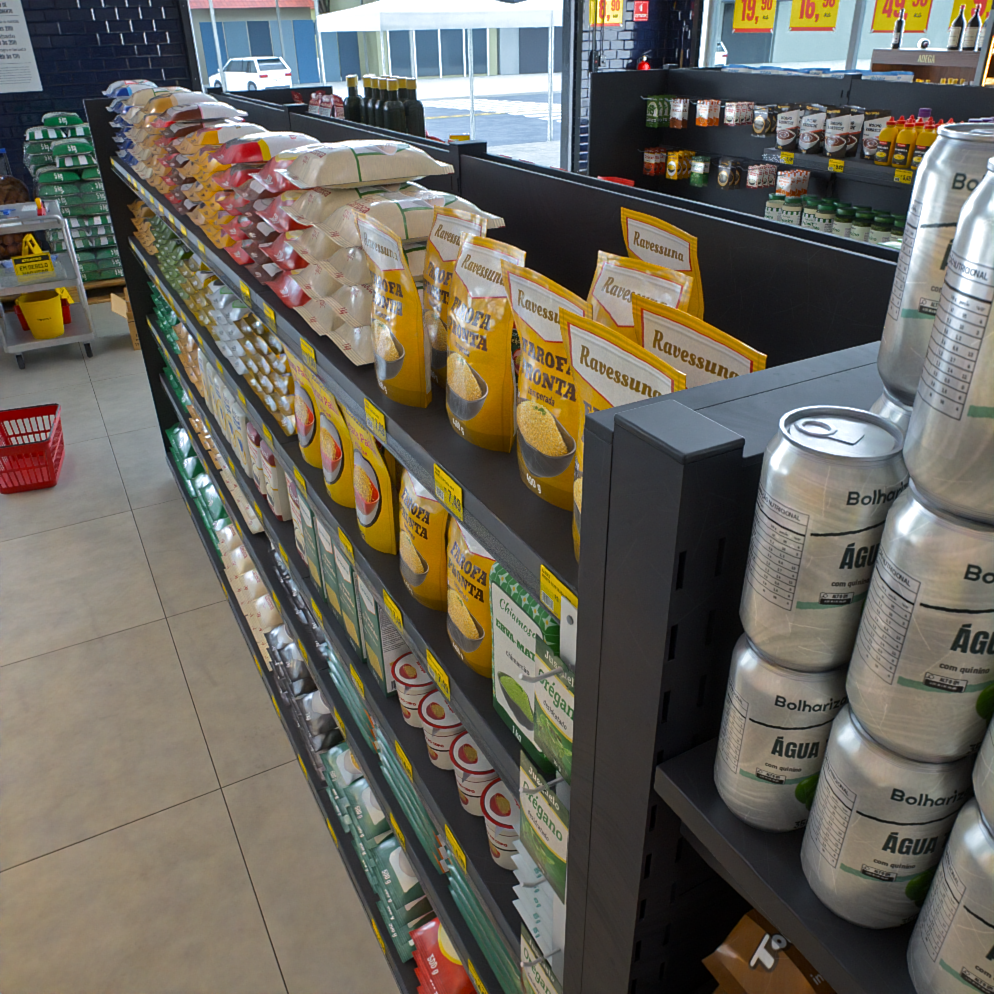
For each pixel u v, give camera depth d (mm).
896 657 347
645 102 4170
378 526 1267
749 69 4163
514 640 879
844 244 903
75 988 1787
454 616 1052
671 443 430
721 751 481
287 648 2200
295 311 1378
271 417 1744
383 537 1274
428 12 12790
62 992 1779
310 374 1385
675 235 914
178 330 2911
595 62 9688
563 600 691
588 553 532
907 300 383
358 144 1203
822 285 886
